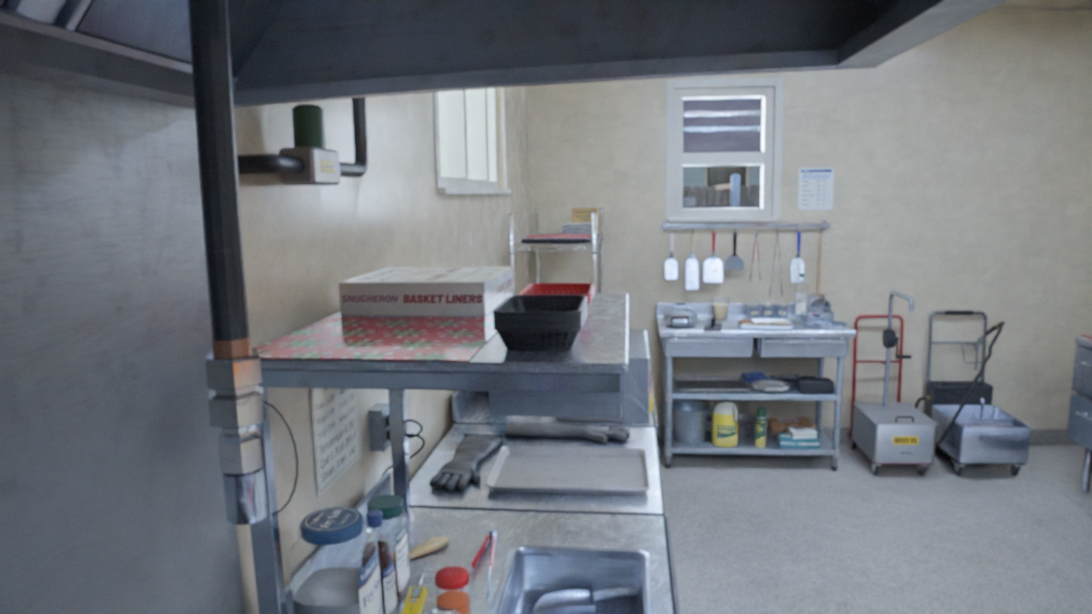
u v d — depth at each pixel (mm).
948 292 4759
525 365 1068
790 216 4802
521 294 1407
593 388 1070
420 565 1636
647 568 1601
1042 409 4801
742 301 4922
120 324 949
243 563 1263
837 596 3087
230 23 1012
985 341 4727
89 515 886
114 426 936
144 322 999
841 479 4365
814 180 4745
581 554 1696
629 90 4795
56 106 832
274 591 1183
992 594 3043
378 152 1969
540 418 2717
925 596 3055
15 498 772
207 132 402
